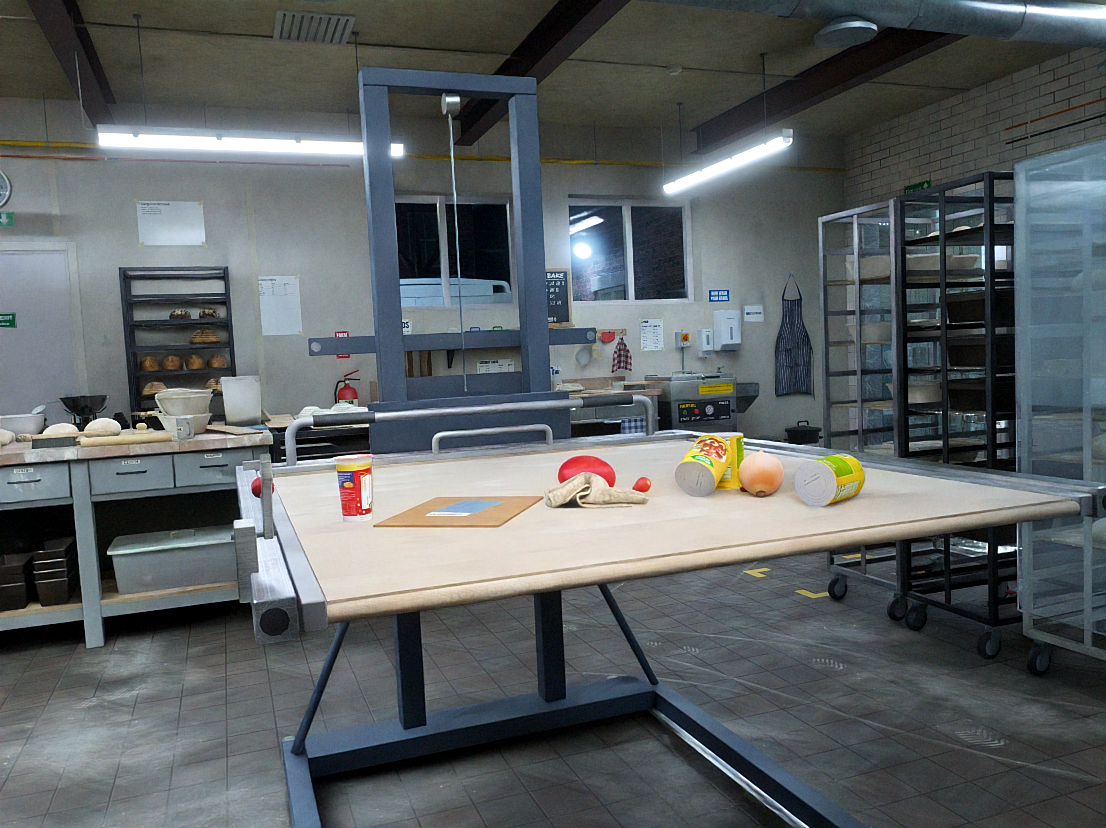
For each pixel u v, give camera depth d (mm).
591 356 7226
